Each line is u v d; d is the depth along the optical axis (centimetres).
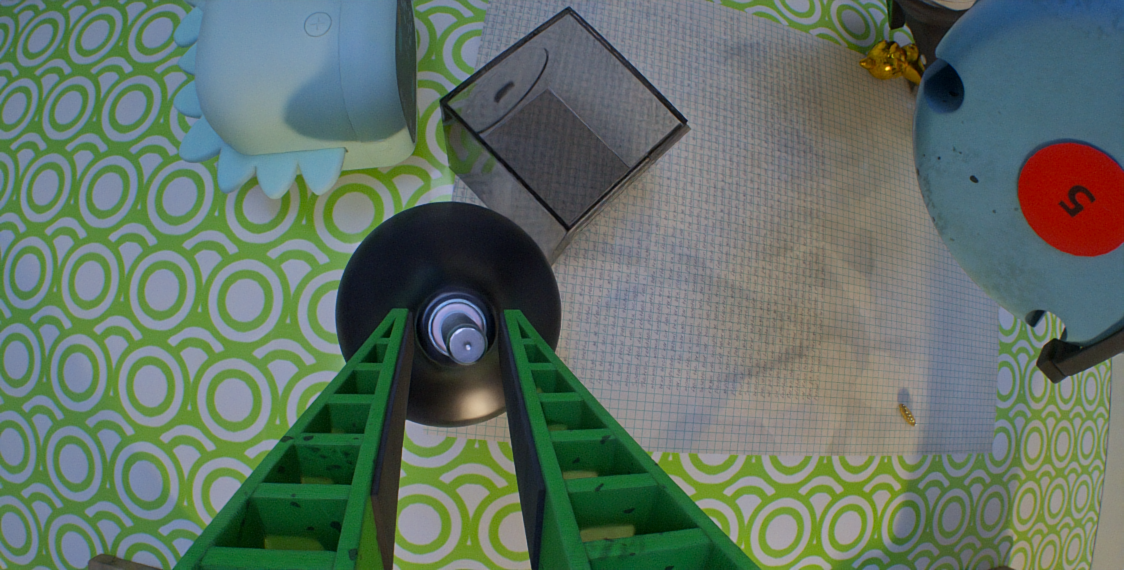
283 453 6.4
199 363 23.7
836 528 30.3
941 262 33.8
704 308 29.5
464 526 25.9
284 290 25.0
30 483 20.6
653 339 28.7
